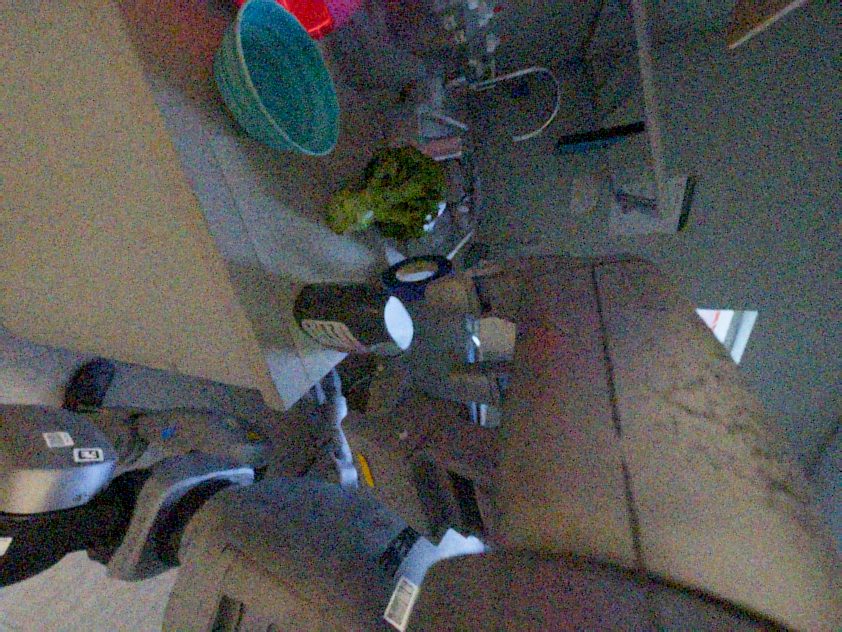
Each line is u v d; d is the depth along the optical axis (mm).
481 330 270
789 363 1217
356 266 430
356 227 350
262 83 266
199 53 228
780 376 1248
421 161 361
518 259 130
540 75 1127
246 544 241
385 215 370
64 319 458
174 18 212
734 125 996
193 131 225
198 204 230
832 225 1010
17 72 249
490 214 1410
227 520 267
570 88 1111
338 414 586
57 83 236
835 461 1254
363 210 344
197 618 222
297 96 280
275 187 294
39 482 284
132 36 191
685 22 882
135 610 890
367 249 457
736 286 1175
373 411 88
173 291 304
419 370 2023
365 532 245
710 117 1008
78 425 362
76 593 774
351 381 1884
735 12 534
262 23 224
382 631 179
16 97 264
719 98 983
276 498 301
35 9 212
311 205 341
